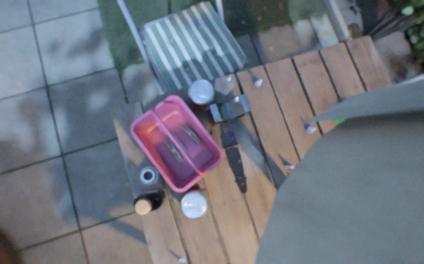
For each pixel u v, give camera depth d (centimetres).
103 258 121.7
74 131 131.7
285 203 21.3
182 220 57.6
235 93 63.7
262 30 147.8
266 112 63.3
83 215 124.7
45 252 120.7
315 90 65.2
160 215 57.5
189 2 148.5
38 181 126.2
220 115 54.9
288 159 61.6
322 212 16.3
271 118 63.2
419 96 14.8
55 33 140.7
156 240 56.5
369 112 16.9
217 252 56.8
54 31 140.8
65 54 138.8
